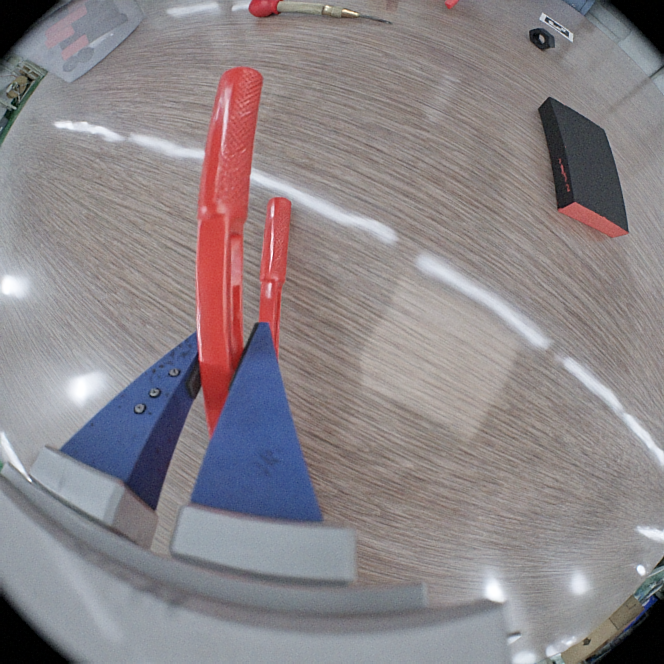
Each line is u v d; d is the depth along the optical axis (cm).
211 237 7.1
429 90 14.8
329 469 15.9
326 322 15.6
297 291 15.7
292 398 15.8
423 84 14.8
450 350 15.3
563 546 15.1
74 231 16.5
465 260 15.1
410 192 15.2
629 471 14.5
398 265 15.3
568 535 15.0
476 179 14.9
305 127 15.3
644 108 12.1
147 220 16.1
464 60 14.4
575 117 12.0
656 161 12.9
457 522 15.6
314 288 15.6
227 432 5.7
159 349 16.2
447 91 14.7
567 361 14.9
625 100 12.7
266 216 14.5
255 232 15.7
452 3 12.4
